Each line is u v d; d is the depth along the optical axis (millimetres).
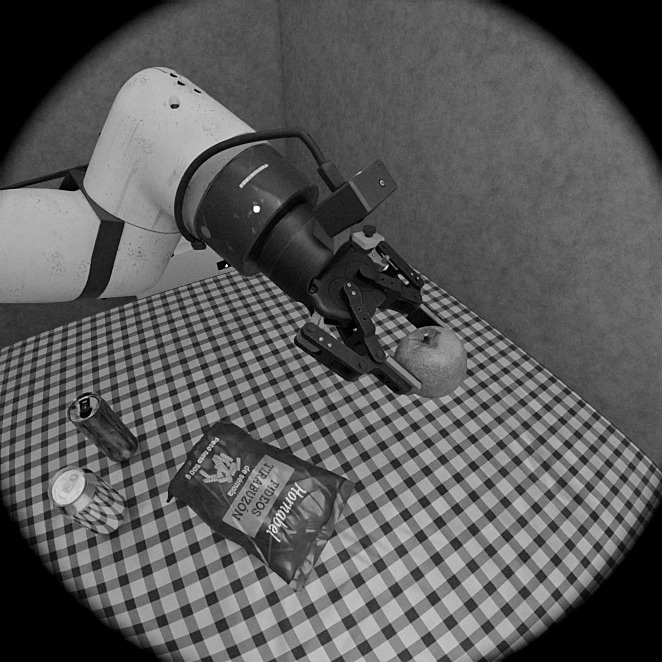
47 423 536
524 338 906
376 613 361
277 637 340
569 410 574
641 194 530
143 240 283
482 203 866
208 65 1306
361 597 375
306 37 1216
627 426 707
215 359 659
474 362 661
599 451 511
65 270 244
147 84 222
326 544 422
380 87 1008
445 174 935
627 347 659
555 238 727
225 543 418
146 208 263
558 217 702
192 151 223
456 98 800
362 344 272
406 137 1005
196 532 426
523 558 400
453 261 1037
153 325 730
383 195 202
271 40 1363
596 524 423
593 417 561
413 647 331
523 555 403
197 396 593
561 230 707
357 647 334
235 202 228
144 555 399
